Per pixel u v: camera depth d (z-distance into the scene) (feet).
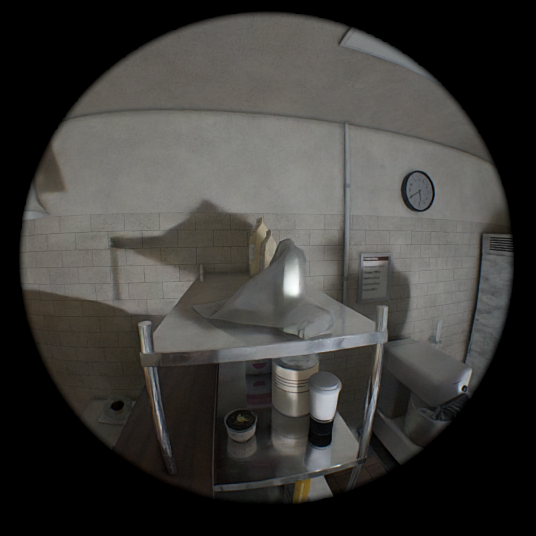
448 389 3.264
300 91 3.319
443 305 5.328
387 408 4.496
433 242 5.063
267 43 2.306
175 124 3.778
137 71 2.574
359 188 4.555
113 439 2.962
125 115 3.588
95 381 3.916
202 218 4.035
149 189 3.813
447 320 5.417
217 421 2.043
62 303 3.679
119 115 3.566
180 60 2.507
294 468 1.522
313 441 1.793
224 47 2.349
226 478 1.421
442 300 5.303
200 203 4.003
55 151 3.377
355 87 3.129
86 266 3.720
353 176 4.504
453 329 5.508
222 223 4.110
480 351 5.171
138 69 2.534
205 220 4.049
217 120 3.908
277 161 4.187
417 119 3.880
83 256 3.694
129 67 2.438
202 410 1.996
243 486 1.383
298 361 2.219
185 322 1.641
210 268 4.148
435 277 5.177
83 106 3.085
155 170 3.799
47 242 3.526
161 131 3.746
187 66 2.647
